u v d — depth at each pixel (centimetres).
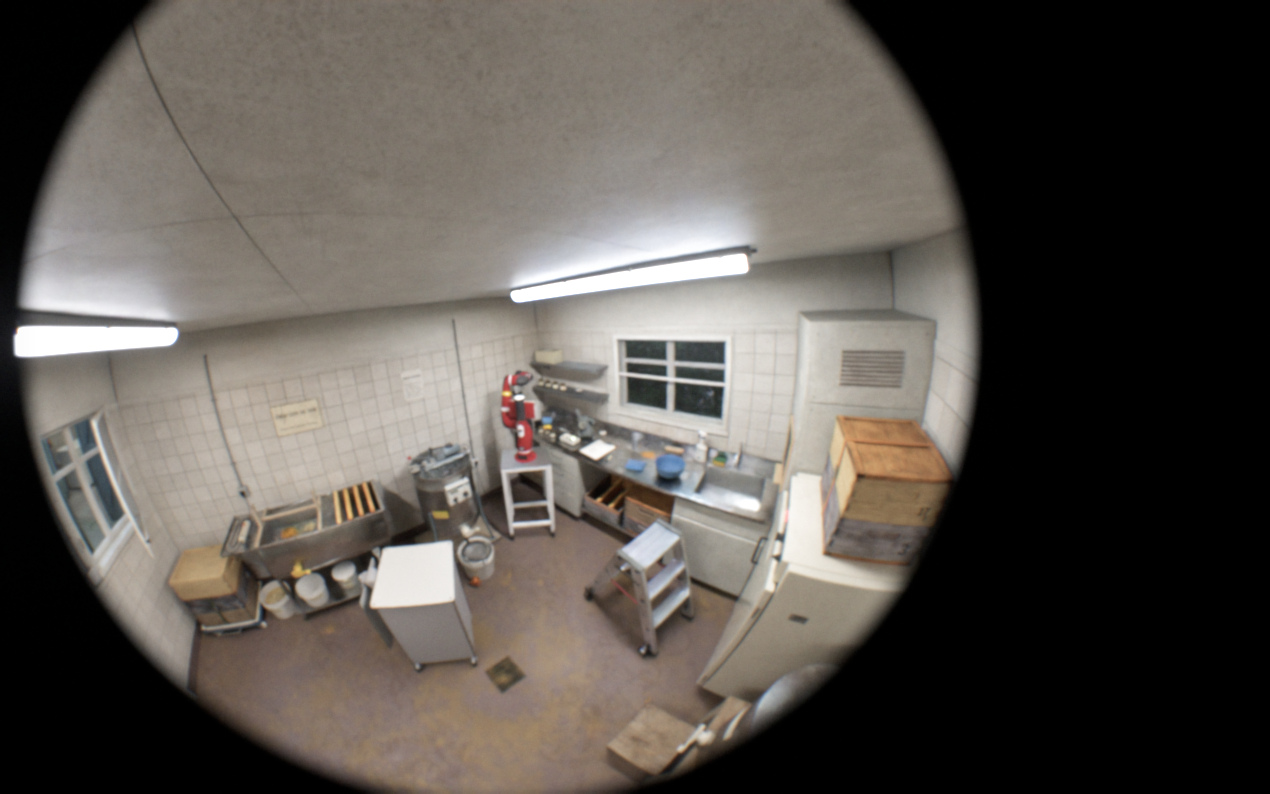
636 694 66.6
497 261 82.8
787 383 127.8
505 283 155.2
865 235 45.0
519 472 311.0
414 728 55.8
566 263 101.1
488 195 33.4
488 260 79.4
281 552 123.4
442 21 9.0
